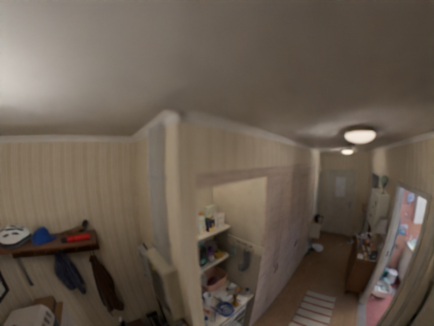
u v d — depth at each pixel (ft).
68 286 2.089
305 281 6.734
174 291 2.257
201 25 0.586
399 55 0.355
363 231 8.207
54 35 0.326
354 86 0.947
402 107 0.915
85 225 2.887
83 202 3.056
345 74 0.821
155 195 2.692
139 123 2.564
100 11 0.338
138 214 4.151
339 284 5.396
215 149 2.639
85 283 2.625
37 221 1.981
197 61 0.928
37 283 1.514
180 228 2.145
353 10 0.278
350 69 0.734
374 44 0.398
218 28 0.612
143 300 3.890
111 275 3.308
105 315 2.719
